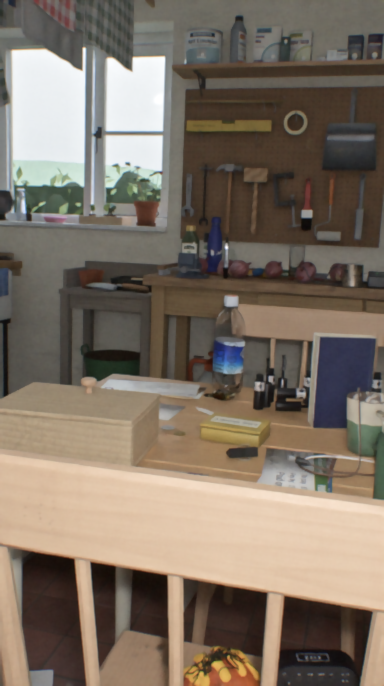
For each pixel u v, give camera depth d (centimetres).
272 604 56.0
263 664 58.4
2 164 362.2
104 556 58.4
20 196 352.2
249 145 307.4
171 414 131.7
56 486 58.6
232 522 54.8
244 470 103.2
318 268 310.7
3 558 63.2
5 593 64.1
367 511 51.8
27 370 359.4
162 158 341.7
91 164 349.1
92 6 208.7
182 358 326.2
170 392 147.8
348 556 52.6
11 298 344.2
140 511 56.8
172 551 56.6
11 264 341.6
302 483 97.8
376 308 258.4
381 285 259.4
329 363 124.4
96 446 100.1
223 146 310.6
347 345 124.0
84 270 332.7
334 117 295.9
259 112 303.9
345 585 53.1
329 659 92.4
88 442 100.3
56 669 166.3
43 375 357.4
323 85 297.4
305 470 102.8
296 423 129.4
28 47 349.6
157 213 347.1
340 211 301.6
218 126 306.6
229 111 307.3
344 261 307.1
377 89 289.5
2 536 60.9
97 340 346.0
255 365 326.0
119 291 308.7
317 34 294.6
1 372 363.7
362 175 296.7
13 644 65.9
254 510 54.1
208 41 290.1
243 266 280.1
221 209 315.6
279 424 128.6
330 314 178.9
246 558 55.0
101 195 353.4
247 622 189.2
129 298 303.7
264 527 54.1
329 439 120.2
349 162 292.2
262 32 288.9
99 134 348.1
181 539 56.2
